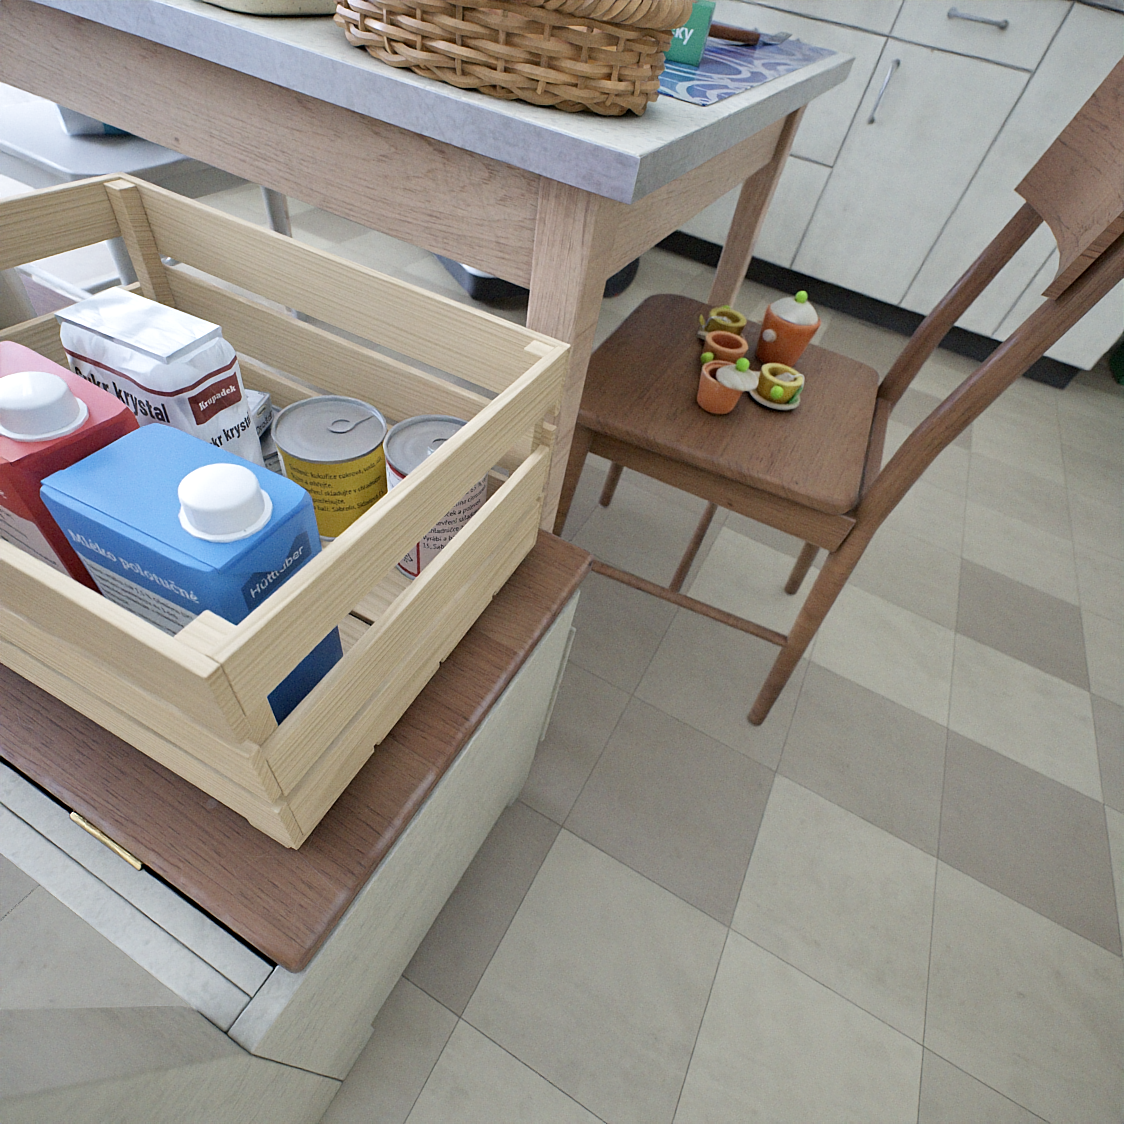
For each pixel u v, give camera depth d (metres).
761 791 0.924
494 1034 0.683
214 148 0.568
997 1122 0.697
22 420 0.256
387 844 0.374
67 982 0.660
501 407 0.343
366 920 0.405
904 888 0.858
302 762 0.307
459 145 0.408
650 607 1.136
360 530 0.266
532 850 0.820
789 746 0.983
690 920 0.790
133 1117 0.224
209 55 0.456
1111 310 1.796
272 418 0.527
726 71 0.603
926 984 0.781
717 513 1.345
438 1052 0.666
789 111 0.653
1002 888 0.878
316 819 0.357
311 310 0.475
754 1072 0.695
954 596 1.278
